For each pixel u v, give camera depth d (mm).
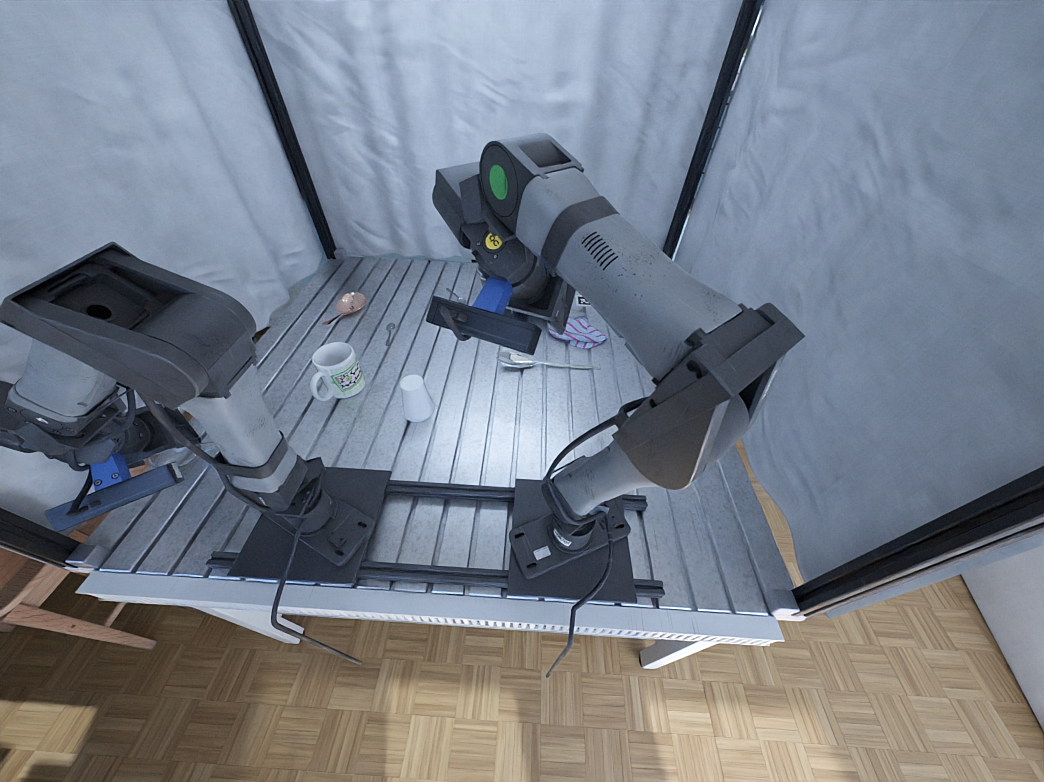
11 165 501
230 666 1077
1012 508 306
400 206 1131
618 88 904
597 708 1034
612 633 549
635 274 239
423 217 1142
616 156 1002
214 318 314
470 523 619
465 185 335
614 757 968
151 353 273
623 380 865
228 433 377
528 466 698
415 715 1014
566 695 1052
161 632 1129
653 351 241
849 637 1168
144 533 594
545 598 544
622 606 543
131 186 643
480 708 1028
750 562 599
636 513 639
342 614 553
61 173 553
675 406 228
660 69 869
